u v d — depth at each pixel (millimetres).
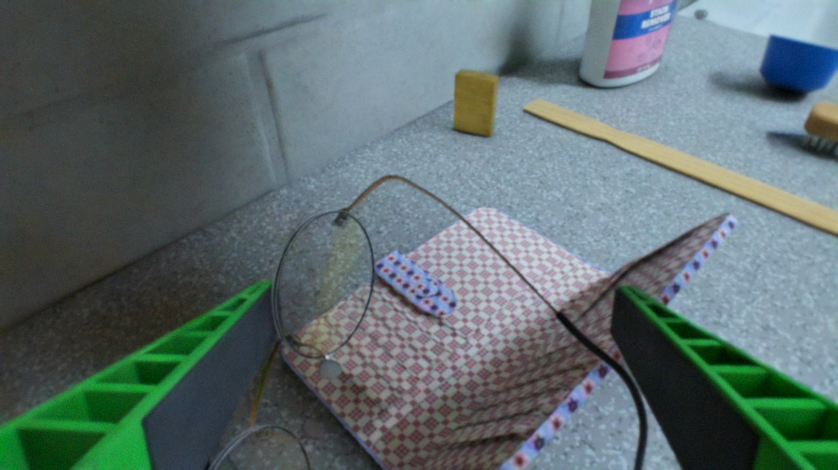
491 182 429
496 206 405
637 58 534
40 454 80
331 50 412
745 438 79
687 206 400
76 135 306
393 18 442
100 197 333
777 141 468
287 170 438
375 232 385
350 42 421
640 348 122
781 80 513
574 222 388
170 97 336
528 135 483
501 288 327
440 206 406
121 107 318
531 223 389
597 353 121
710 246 234
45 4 266
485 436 193
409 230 385
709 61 601
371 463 255
